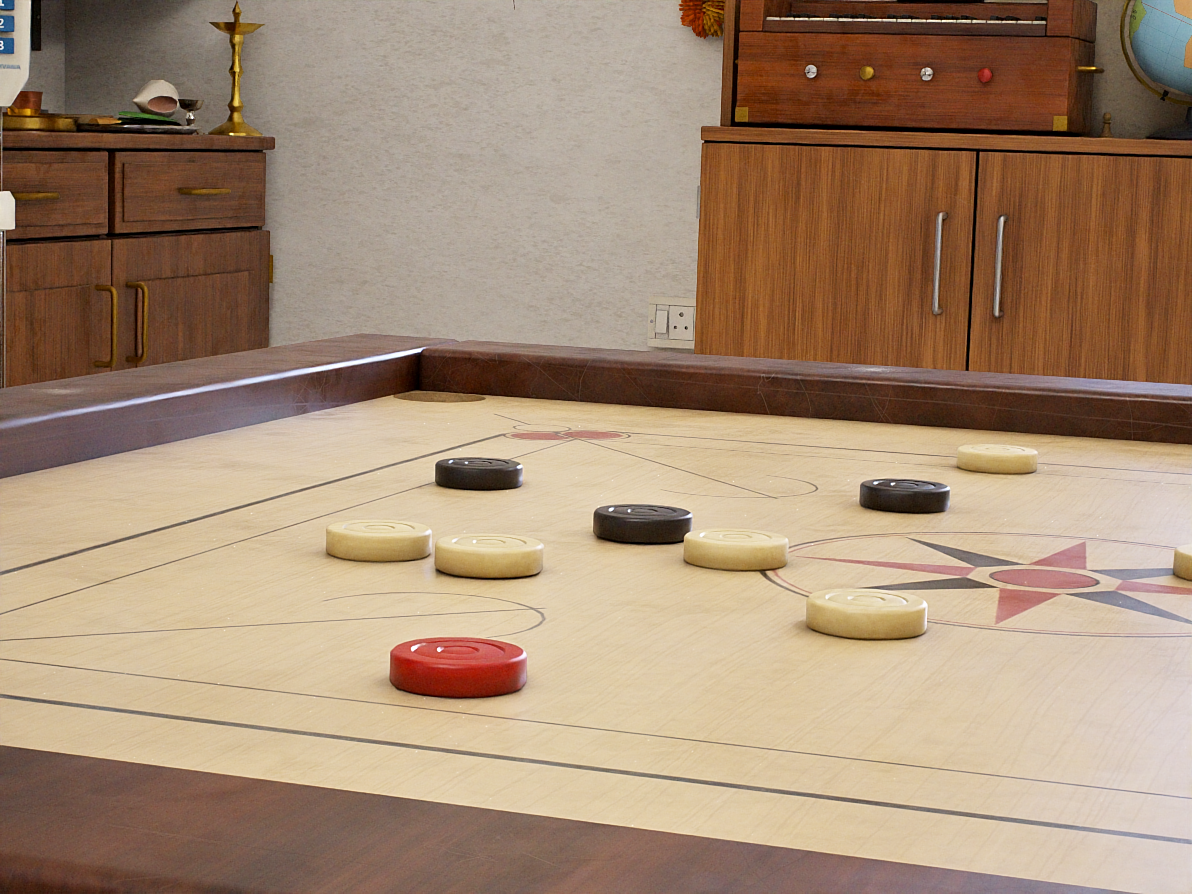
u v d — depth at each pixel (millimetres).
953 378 1129
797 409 1140
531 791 481
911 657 617
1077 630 658
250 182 4311
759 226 3726
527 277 4291
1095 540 810
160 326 4050
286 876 353
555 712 547
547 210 4265
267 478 891
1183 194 3509
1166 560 775
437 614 653
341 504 836
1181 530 837
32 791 393
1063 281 3580
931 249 3641
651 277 4214
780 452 1010
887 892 354
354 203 4387
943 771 506
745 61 3720
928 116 3635
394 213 4363
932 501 857
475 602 671
